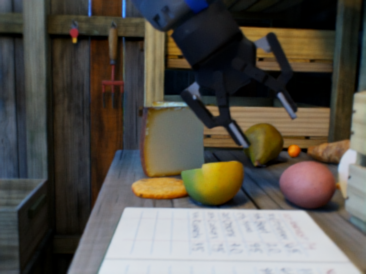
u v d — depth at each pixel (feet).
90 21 5.485
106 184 2.184
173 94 5.837
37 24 5.312
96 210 1.768
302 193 1.786
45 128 5.511
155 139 2.329
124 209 1.790
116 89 5.761
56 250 5.900
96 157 5.876
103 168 5.907
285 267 1.188
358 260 1.349
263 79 1.758
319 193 1.763
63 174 5.872
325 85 4.813
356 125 1.617
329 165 2.815
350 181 1.659
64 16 5.448
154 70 3.382
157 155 2.348
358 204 1.600
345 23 3.457
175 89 5.829
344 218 1.752
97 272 1.200
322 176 1.771
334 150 2.807
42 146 5.542
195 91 1.851
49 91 5.630
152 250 1.280
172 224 1.506
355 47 3.494
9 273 4.303
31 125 5.490
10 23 5.405
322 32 3.584
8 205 5.434
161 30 1.778
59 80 5.679
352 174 1.644
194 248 1.302
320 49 3.604
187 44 1.726
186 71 5.805
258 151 2.684
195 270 1.156
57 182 5.881
